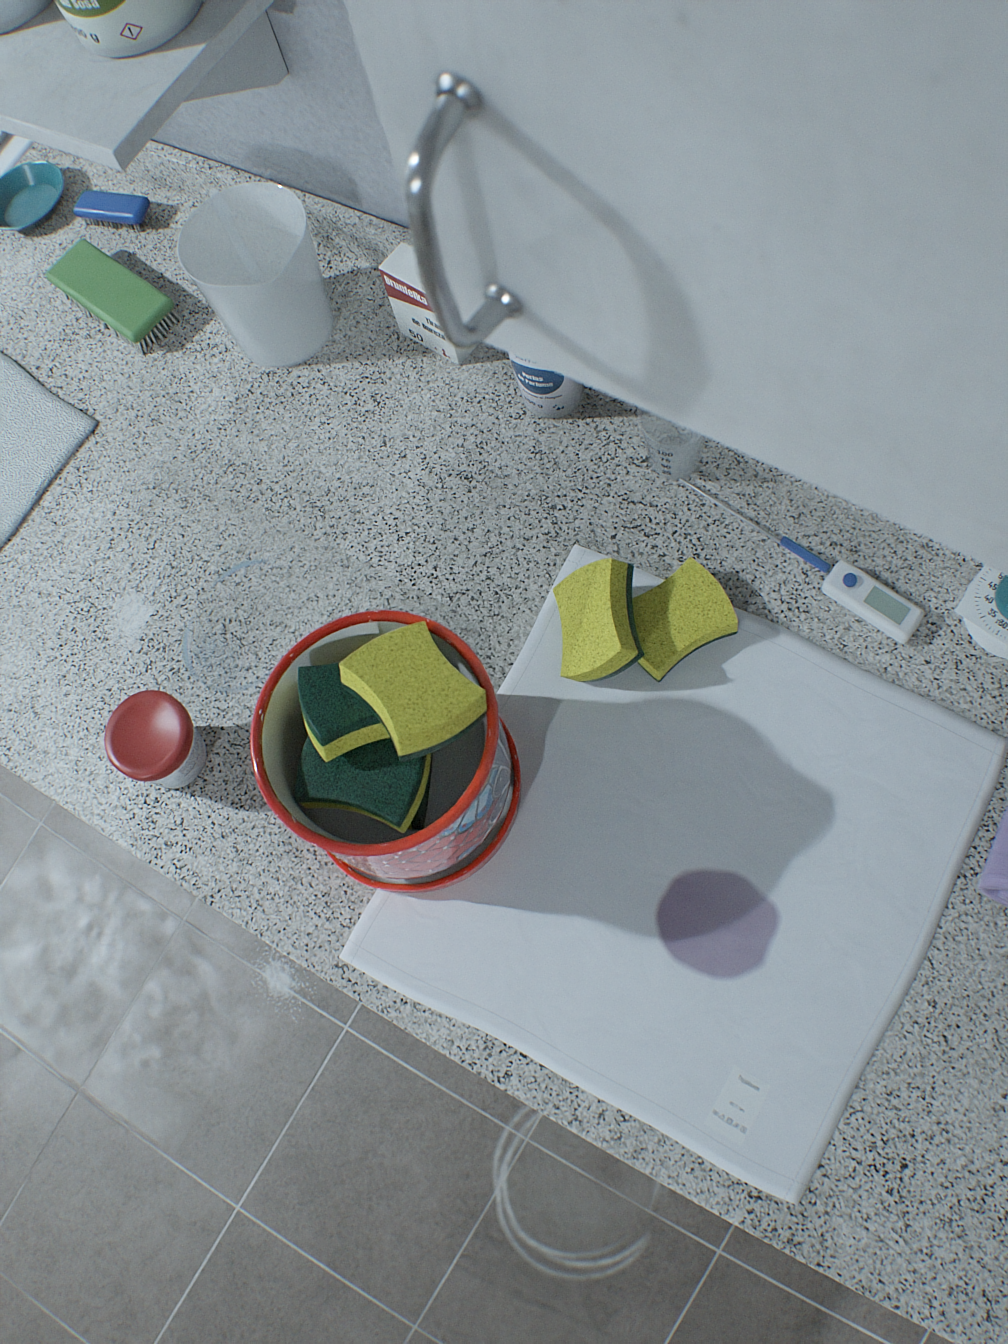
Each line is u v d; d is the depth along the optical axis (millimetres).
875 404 464
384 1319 1674
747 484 1050
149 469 1145
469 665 859
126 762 967
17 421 1185
